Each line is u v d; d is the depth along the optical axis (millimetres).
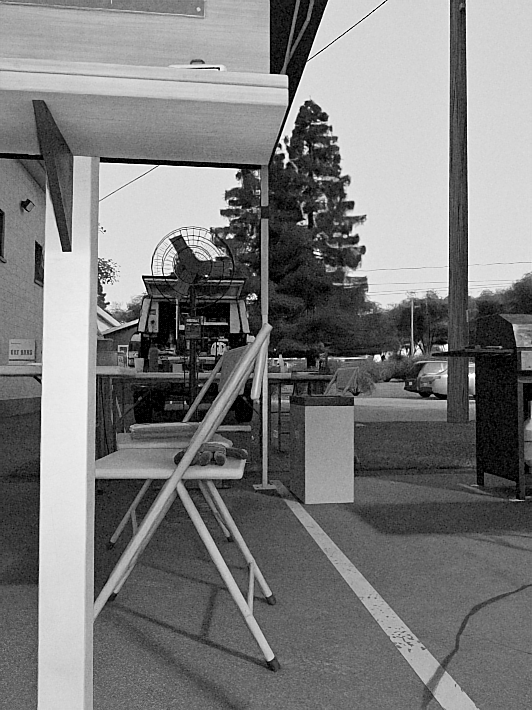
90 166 743
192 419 3726
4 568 1948
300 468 3130
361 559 2059
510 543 2258
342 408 3072
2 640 1398
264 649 1255
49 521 715
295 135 36356
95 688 1179
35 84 572
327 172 36373
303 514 2770
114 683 1200
